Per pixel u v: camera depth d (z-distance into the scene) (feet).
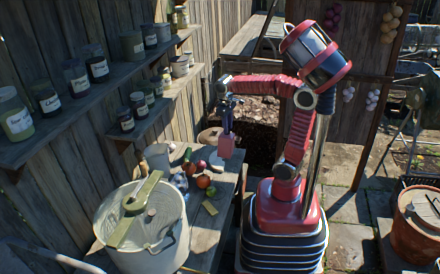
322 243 4.591
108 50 4.144
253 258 4.979
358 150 9.886
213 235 4.083
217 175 5.227
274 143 8.597
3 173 2.545
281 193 4.321
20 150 2.193
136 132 4.187
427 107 7.557
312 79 2.712
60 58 3.166
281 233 4.242
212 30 9.275
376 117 6.535
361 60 5.886
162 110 4.789
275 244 4.623
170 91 5.420
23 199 2.812
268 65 9.625
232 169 5.357
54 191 3.288
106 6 3.865
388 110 12.244
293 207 4.306
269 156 8.948
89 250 3.852
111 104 4.354
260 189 4.699
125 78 3.566
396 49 5.501
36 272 3.004
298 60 2.751
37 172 2.998
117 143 4.494
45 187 3.135
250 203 5.137
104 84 3.362
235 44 10.732
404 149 9.751
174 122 7.006
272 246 4.615
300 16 5.685
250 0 16.013
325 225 4.887
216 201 4.670
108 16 3.953
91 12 3.576
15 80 2.587
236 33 13.108
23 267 2.789
